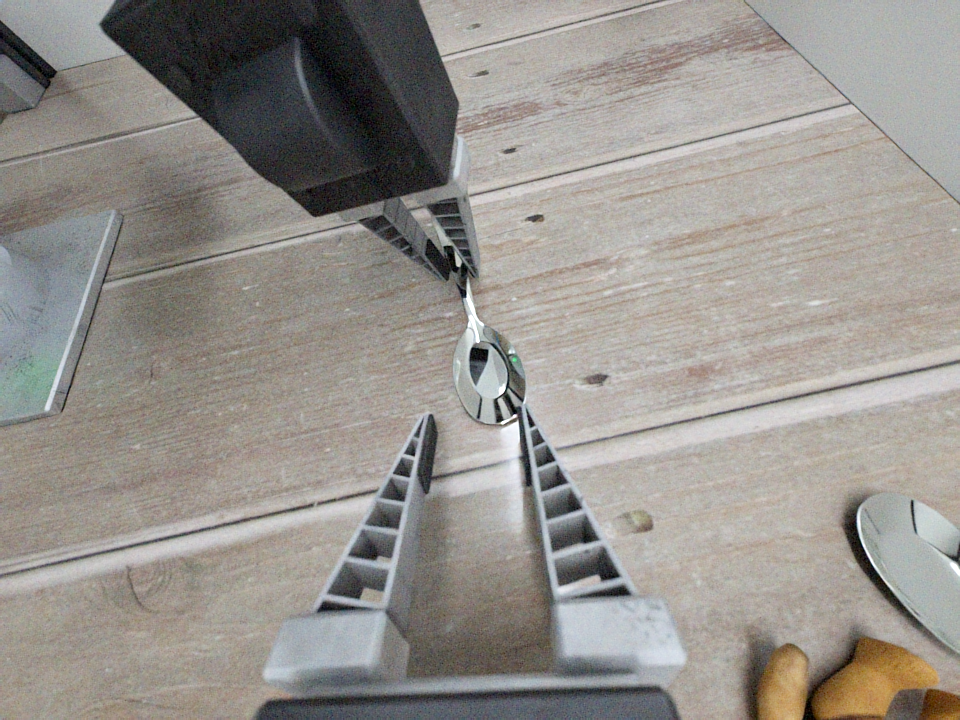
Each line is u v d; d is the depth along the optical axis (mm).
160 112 368
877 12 238
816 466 171
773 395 186
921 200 223
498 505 180
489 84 324
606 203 252
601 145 276
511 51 341
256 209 291
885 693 127
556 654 75
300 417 212
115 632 177
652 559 163
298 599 173
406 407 207
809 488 168
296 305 246
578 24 346
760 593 154
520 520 176
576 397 198
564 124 290
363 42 89
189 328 249
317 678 71
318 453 202
